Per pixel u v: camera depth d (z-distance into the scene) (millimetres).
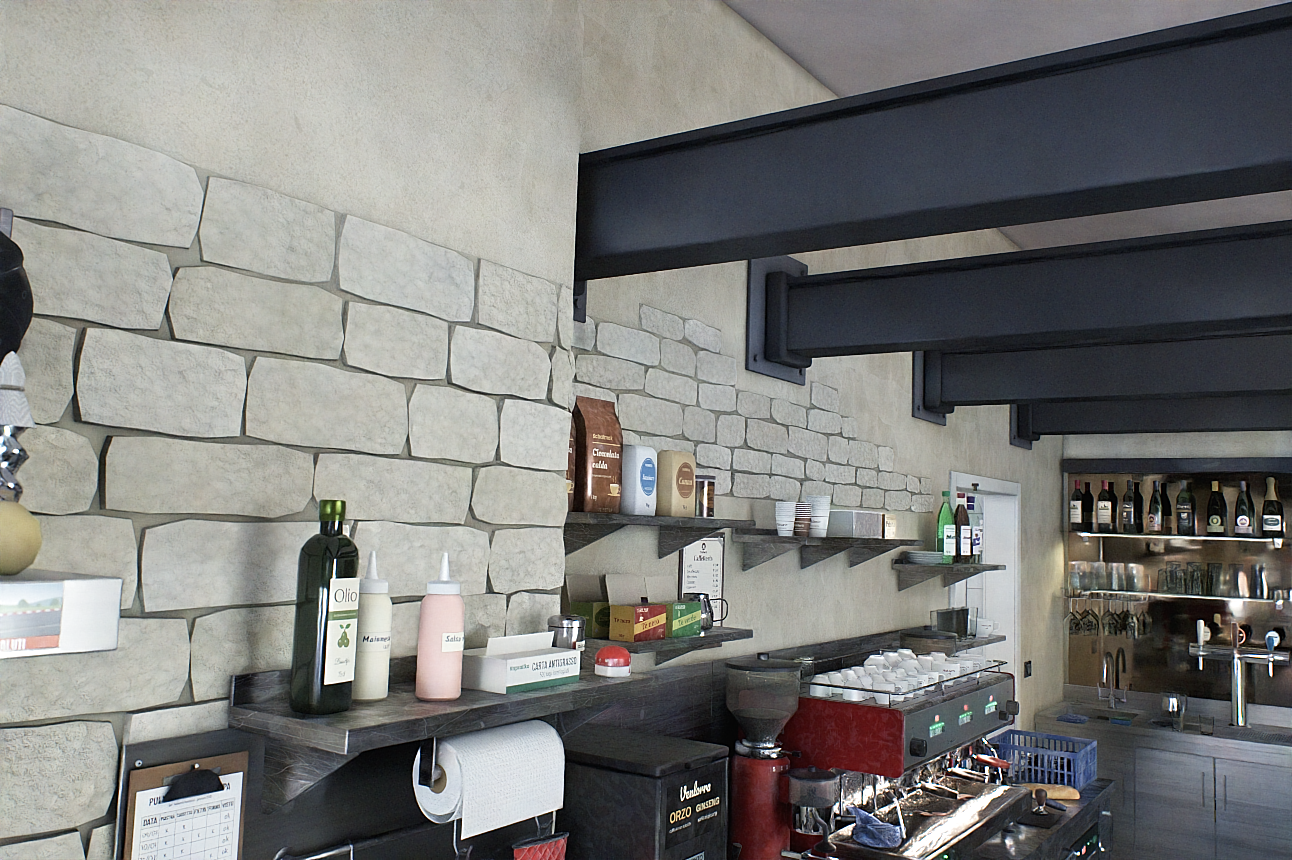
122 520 1322
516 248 1952
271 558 1495
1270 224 2583
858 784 3073
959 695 3143
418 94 1760
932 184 1830
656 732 2799
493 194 1904
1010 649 5561
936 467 4640
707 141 2113
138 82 1360
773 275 3332
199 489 1403
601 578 2636
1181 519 5974
